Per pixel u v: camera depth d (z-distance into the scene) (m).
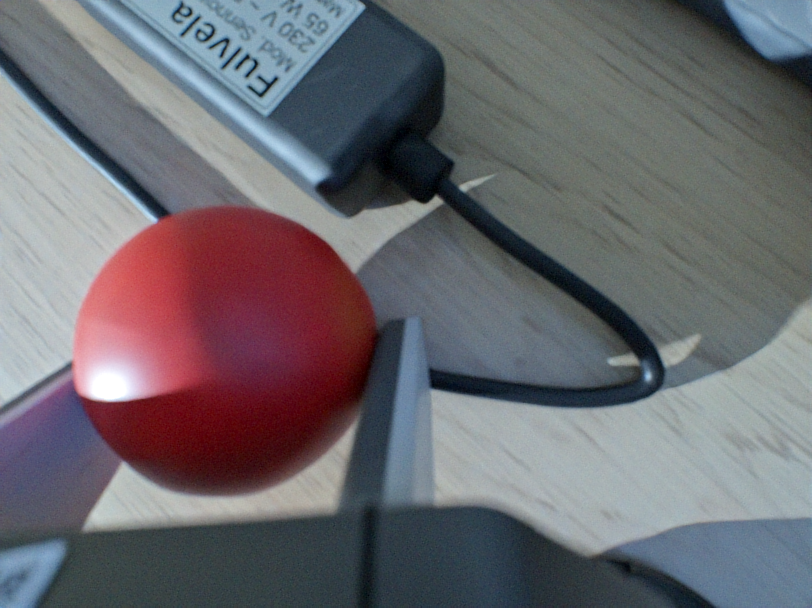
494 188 0.125
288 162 0.103
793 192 0.120
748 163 0.122
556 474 0.114
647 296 0.119
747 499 0.111
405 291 0.122
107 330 0.074
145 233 0.082
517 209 0.124
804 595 0.107
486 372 0.118
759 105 0.124
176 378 0.071
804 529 0.109
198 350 0.071
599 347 0.118
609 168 0.124
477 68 0.130
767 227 0.119
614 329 0.108
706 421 0.114
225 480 0.078
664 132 0.124
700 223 0.120
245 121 0.103
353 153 0.100
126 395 0.072
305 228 0.091
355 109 0.100
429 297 0.122
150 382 0.071
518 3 0.132
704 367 0.115
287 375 0.074
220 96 0.104
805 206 0.119
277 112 0.101
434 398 0.118
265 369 0.073
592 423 0.115
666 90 0.126
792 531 0.109
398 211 0.126
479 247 0.123
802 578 0.108
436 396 0.118
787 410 0.113
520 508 0.113
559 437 0.115
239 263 0.076
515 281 0.121
